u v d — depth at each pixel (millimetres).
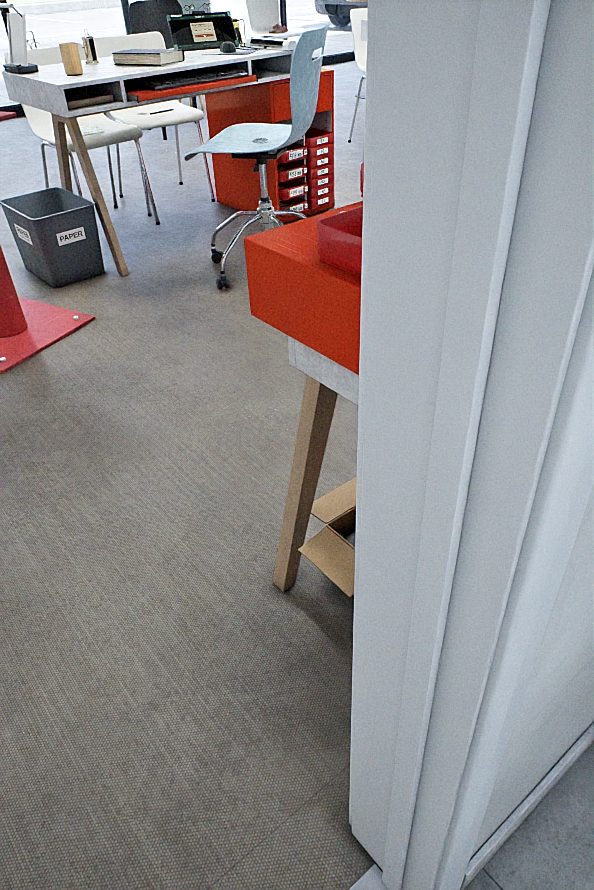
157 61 2537
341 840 989
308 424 1183
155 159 4372
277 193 3119
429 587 509
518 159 305
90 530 1550
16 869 976
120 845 996
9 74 2577
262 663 1241
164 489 1658
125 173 4118
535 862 955
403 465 489
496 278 341
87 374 2135
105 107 2409
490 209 321
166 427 1876
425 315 404
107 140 2931
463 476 426
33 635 1314
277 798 1042
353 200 3487
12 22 2540
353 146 4432
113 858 982
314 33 2107
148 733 1138
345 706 1163
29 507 1624
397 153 368
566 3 265
